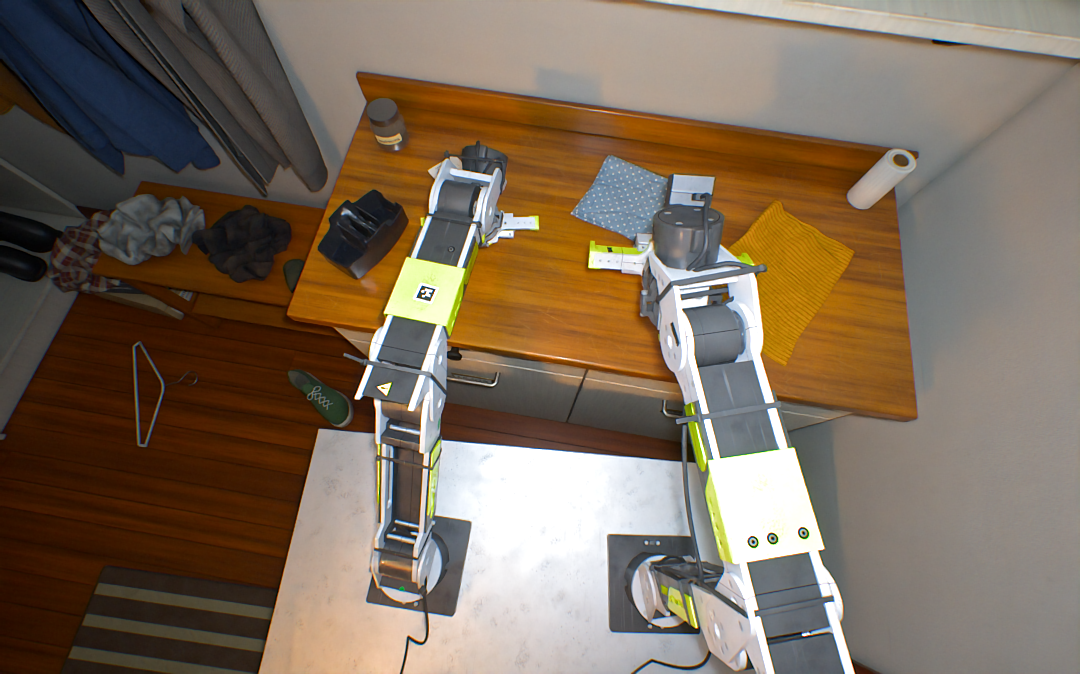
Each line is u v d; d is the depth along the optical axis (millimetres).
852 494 982
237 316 1537
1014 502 648
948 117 771
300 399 1597
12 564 1414
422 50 817
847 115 799
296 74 915
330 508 780
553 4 704
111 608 1378
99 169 1381
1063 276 632
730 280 403
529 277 809
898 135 819
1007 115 751
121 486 1494
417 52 823
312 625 724
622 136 905
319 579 745
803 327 786
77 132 900
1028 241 689
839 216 861
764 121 838
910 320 898
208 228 1297
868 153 847
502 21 743
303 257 1273
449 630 725
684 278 400
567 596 743
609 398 1090
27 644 1347
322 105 983
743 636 334
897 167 772
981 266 762
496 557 760
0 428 1536
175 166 1000
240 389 1605
